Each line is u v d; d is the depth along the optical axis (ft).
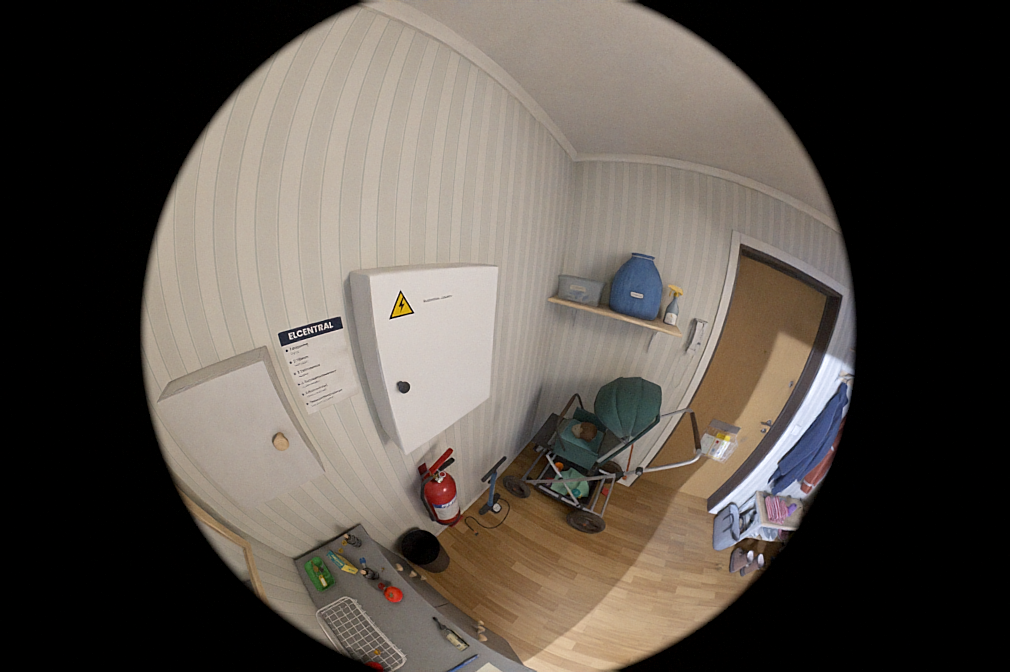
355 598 0.673
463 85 1.169
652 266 2.899
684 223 2.625
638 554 2.523
